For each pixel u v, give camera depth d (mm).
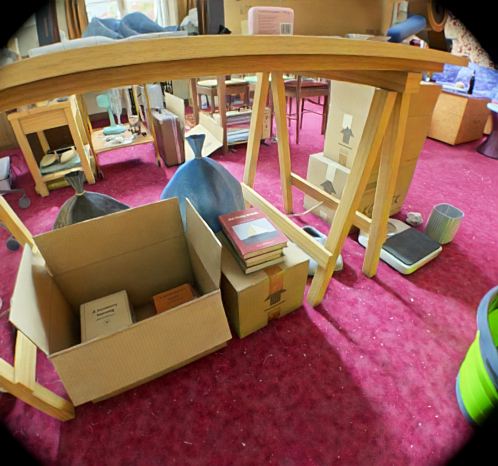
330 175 1189
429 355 738
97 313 738
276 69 398
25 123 1412
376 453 549
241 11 611
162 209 768
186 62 336
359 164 655
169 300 848
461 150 2223
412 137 1059
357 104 979
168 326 610
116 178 1836
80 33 2768
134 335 581
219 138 2077
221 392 689
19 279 523
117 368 569
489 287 930
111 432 601
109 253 755
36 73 231
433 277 993
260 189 1630
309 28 548
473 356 581
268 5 527
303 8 517
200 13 311
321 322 857
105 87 307
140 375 591
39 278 618
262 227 782
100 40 298
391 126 643
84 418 624
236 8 623
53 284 689
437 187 1615
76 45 290
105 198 832
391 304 902
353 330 828
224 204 893
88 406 651
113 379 566
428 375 689
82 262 728
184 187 871
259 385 702
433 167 1881
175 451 573
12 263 1125
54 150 1749
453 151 2191
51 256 676
